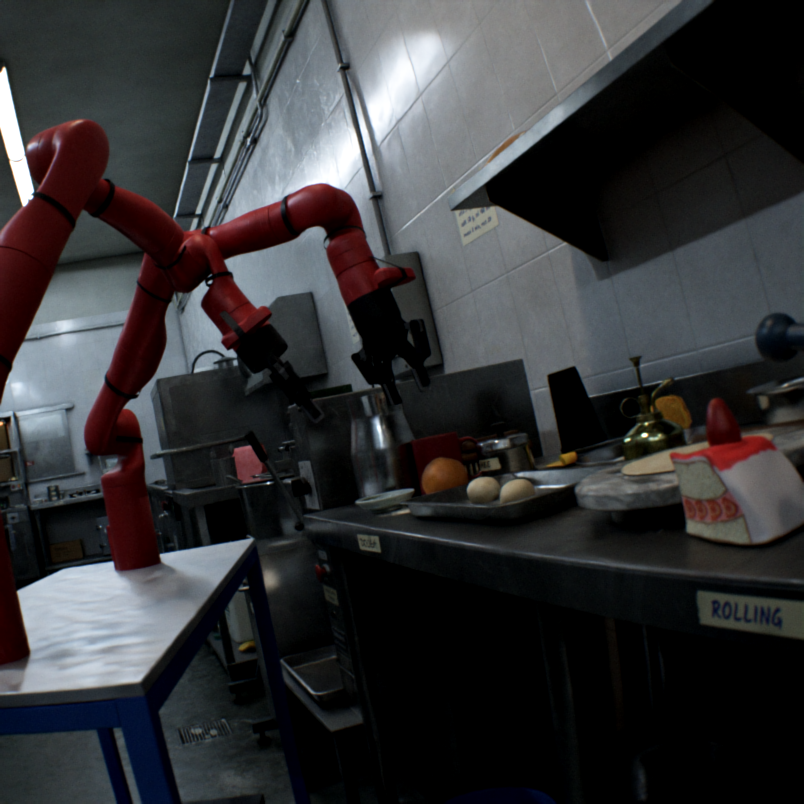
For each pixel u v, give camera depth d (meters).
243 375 3.888
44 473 7.988
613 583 0.509
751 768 1.053
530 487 0.880
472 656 1.511
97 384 8.316
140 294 1.389
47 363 8.242
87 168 1.013
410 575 1.517
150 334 1.412
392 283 1.167
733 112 1.068
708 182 1.162
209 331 6.656
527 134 1.218
